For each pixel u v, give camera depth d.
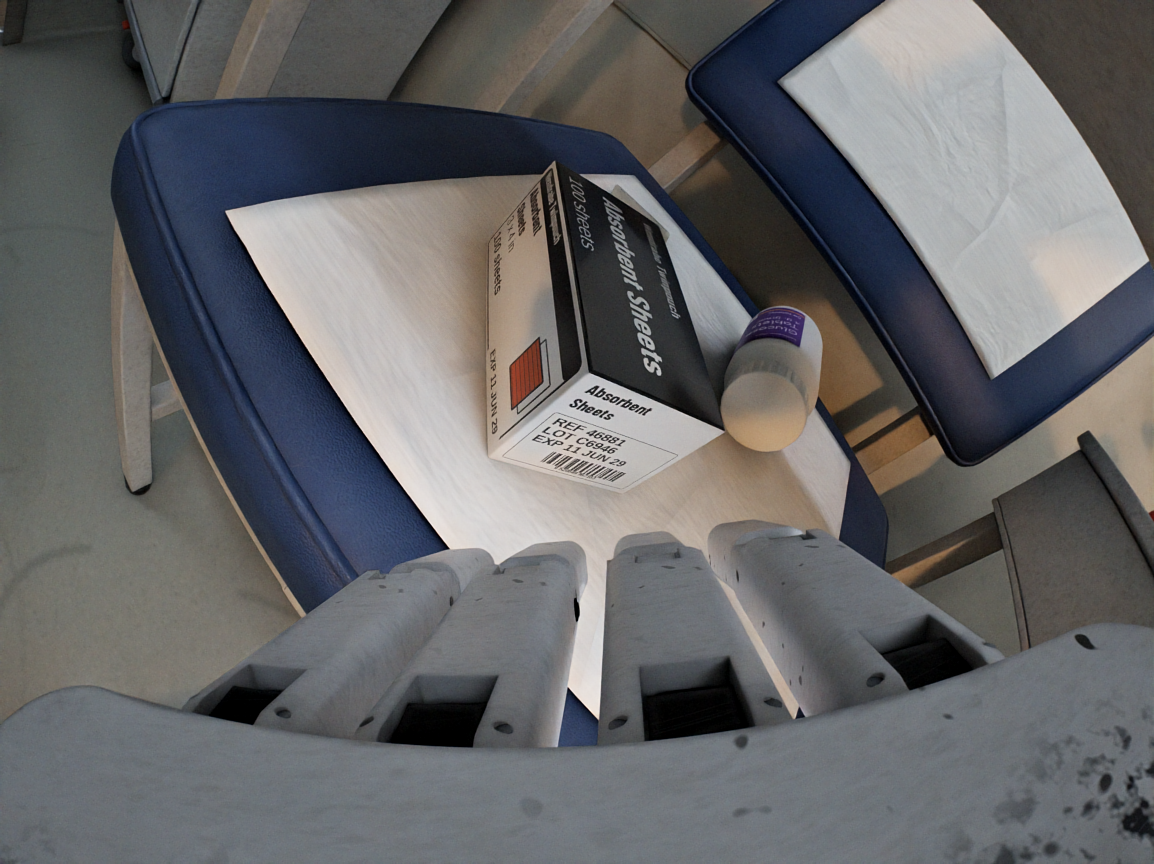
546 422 0.187
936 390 0.442
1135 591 0.212
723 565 0.094
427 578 0.077
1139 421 0.461
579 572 0.097
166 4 0.463
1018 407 0.401
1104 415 0.497
